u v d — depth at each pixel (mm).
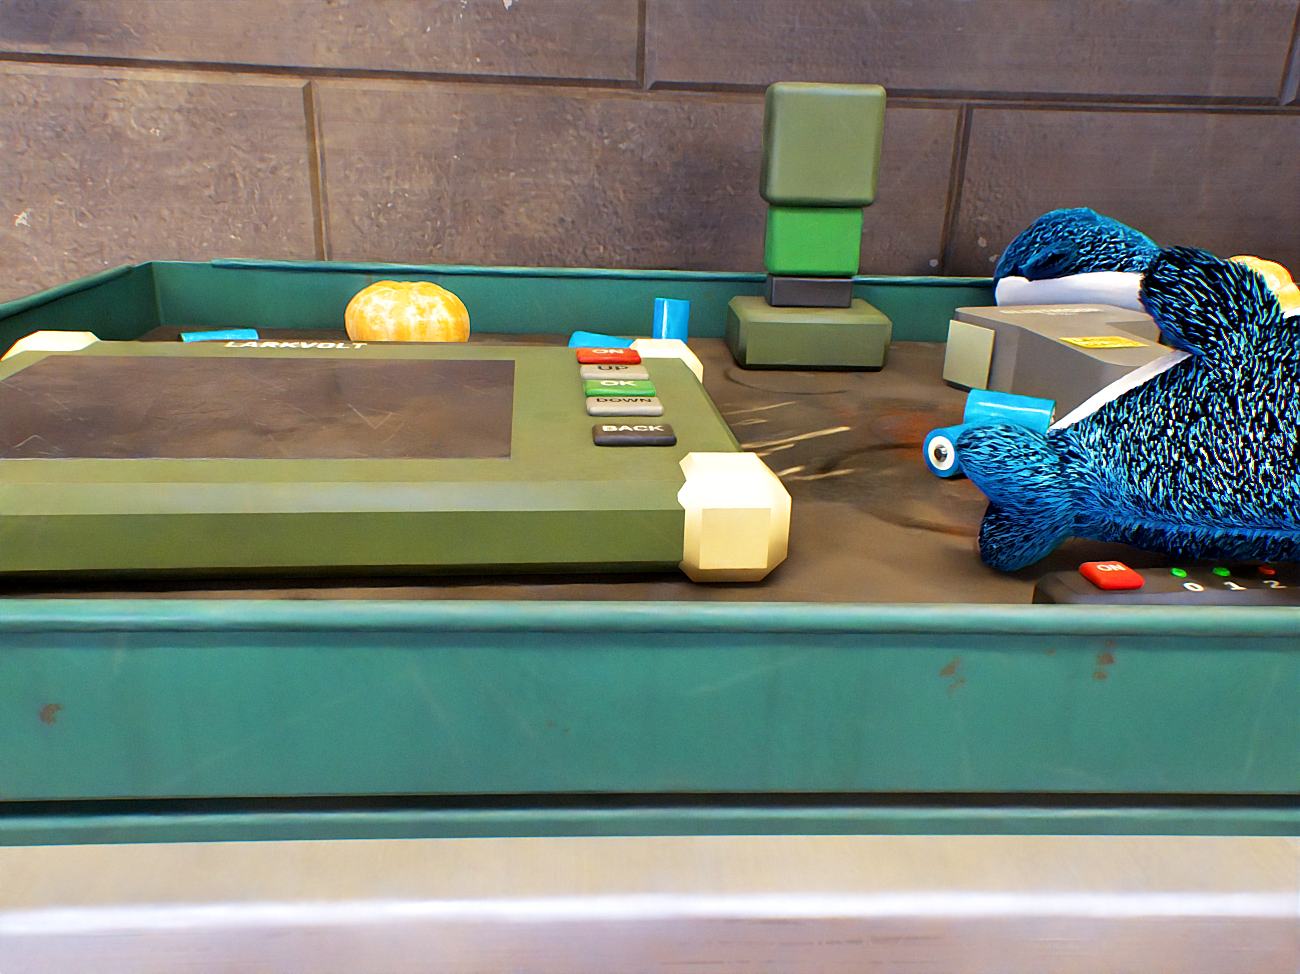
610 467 310
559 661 207
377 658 204
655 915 204
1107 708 217
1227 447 269
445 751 212
